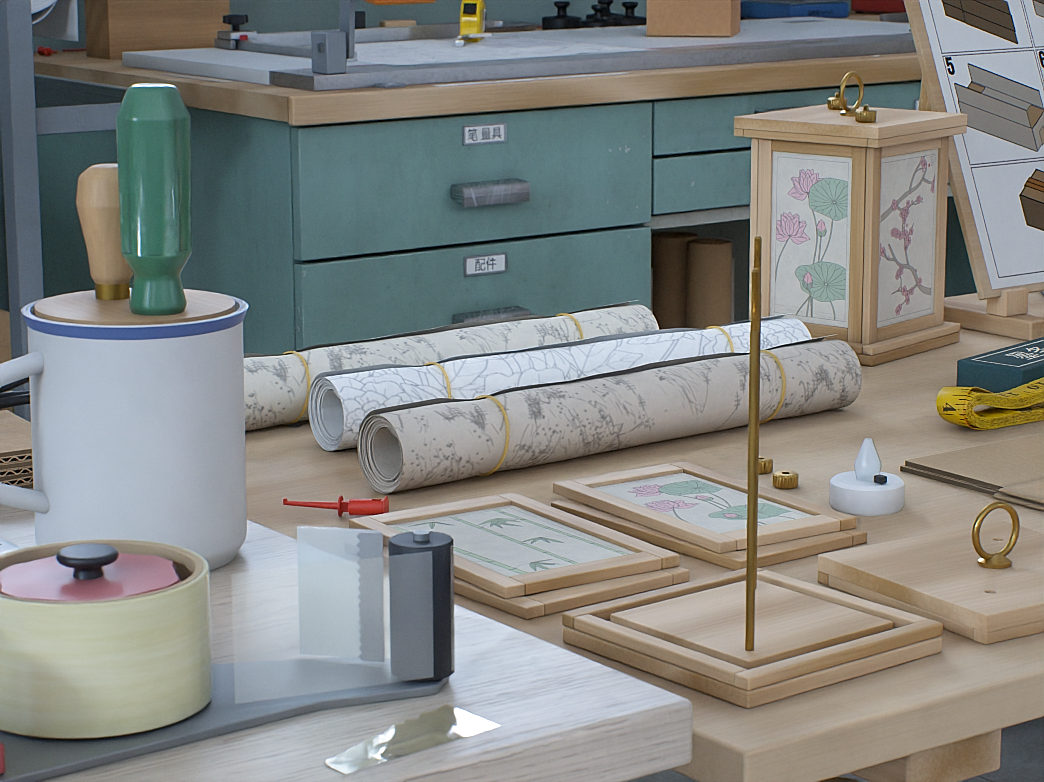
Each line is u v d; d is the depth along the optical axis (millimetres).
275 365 1540
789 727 1013
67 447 1052
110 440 1044
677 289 3696
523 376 1538
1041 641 1123
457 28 3584
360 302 3005
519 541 1256
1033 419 1562
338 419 1507
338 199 2963
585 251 3196
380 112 2960
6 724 863
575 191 3171
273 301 3009
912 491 1392
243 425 1088
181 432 1050
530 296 3155
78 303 1080
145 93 1033
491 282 3116
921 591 1152
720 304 3641
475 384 1519
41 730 857
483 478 1425
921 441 1512
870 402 1622
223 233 3087
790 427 1551
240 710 888
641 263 3254
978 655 1104
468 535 1267
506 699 910
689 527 1272
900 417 1578
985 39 1891
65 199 3434
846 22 3910
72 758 841
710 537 1253
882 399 1631
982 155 1861
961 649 1112
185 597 869
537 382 1542
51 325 1042
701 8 3576
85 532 1056
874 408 1604
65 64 3369
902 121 1739
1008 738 3244
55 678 852
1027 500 1359
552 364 1552
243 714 884
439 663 917
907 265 1775
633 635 1088
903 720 1036
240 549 1111
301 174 2927
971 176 1850
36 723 857
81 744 855
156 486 1050
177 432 1049
